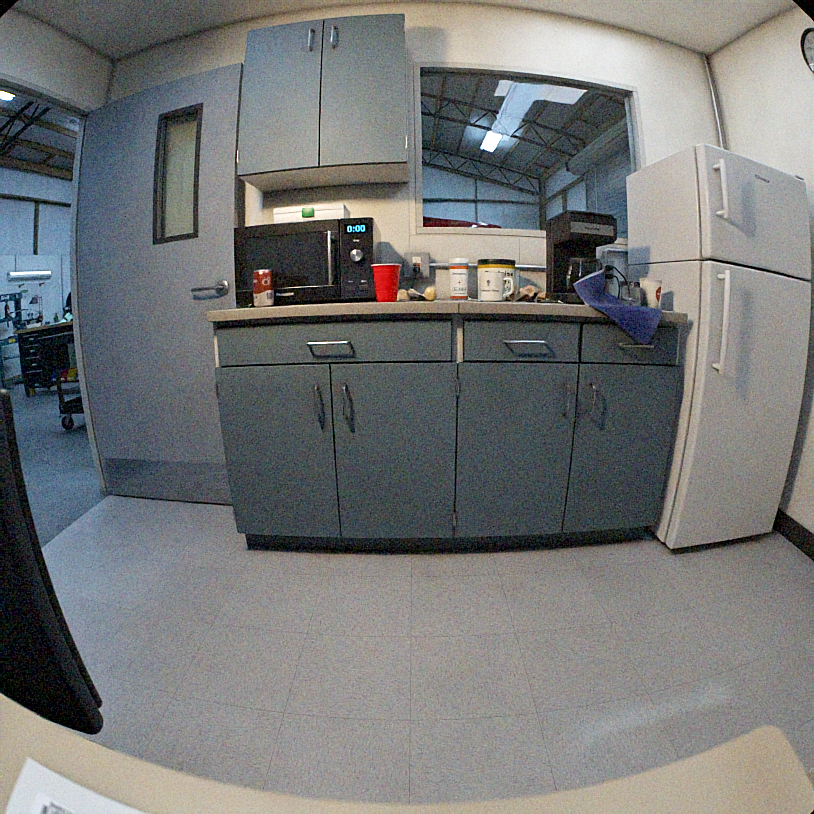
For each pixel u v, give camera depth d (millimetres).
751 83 1226
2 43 653
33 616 308
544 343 1321
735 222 1130
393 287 1351
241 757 748
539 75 1599
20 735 119
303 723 869
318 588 1409
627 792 124
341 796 677
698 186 1163
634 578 1372
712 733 692
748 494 1390
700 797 108
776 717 649
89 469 2363
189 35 1512
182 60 1557
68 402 3238
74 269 1742
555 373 1381
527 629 1189
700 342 1278
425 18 1519
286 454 1469
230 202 1619
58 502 1893
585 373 1379
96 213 1635
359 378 1397
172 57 1547
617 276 1841
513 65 1583
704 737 690
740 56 1203
